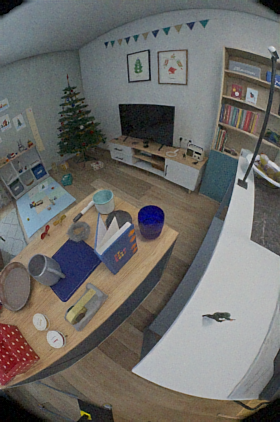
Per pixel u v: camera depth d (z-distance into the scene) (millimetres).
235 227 420
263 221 420
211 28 405
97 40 1089
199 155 1507
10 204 1911
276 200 497
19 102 1315
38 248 444
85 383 369
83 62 1598
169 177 1840
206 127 1427
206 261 978
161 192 1905
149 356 185
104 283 369
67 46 1059
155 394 322
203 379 111
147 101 1666
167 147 1858
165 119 1501
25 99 1374
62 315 284
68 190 2043
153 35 792
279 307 184
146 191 1930
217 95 1060
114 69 1493
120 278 381
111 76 1626
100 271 396
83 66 1680
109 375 479
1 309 231
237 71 594
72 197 1904
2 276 315
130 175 2219
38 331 225
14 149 1734
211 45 611
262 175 504
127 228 325
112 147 2211
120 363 581
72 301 321
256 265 312
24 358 103
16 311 250
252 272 300
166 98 1474
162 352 191
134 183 2067
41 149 2227
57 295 326
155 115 1543
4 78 740
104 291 352
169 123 1507
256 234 386
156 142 1829
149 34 795
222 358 147
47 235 488
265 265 303
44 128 2048
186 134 1675
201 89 1123
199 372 132
